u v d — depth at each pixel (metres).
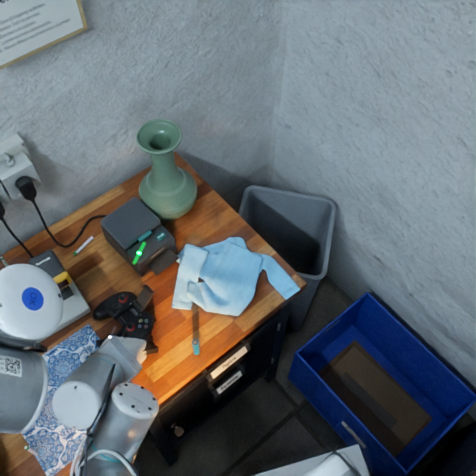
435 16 1.245
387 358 2.247
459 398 1.966
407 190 1.666
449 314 1.853
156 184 1.476
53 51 1.235
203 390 1.621
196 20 1.462
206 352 1.378
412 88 1.432
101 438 1.040
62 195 1.581
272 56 1.809
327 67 1.670
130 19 1.320
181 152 1.837
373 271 2.106
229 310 1.407
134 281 1.481
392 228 1.849
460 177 1.464
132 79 1.454
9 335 0.623
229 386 1.803
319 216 2.088
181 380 1.339
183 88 1.614
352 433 1.950
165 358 1.368
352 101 1.671
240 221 1.591
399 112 1.527
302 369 1.999
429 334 2.043
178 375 1.345
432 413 2.134
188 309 1.438
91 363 1.090
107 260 1.514
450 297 1.809
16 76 1.215
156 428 1.554
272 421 2.115
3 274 0.634
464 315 1.799
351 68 1.590
